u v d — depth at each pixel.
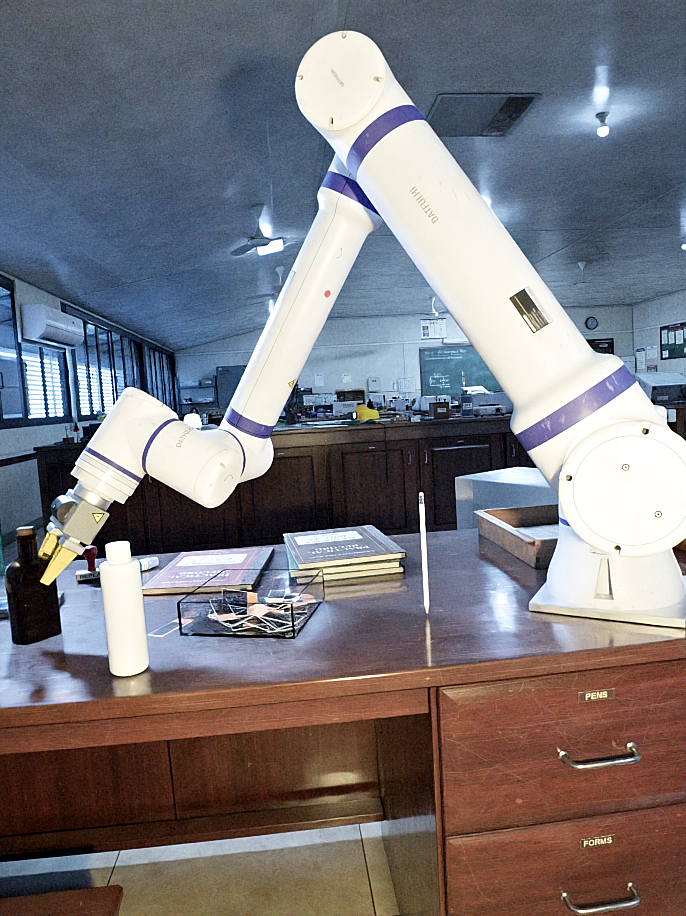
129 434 0.962
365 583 1.135
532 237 7.985
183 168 4.434
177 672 0.798
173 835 1.389
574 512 0.721
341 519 4.355
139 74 3.124
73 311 7.543
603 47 3.498
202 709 0.747
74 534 0.943
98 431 0.979
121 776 1.455
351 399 15.000
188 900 1.352
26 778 1.434
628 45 3.487
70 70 2.932
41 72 2.884
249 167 4.744
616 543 0.709
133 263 6.481
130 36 2.803
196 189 4.903
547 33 3.332
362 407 4.981
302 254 0.992
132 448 0.963
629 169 5.585
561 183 5.890
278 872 1.423
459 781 0.811
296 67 3.465
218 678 0.774
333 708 0.816
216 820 1.433
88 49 2.812
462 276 0.761
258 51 3.206
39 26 2.568
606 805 0.835
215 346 14.606
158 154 4.100
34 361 9.135
